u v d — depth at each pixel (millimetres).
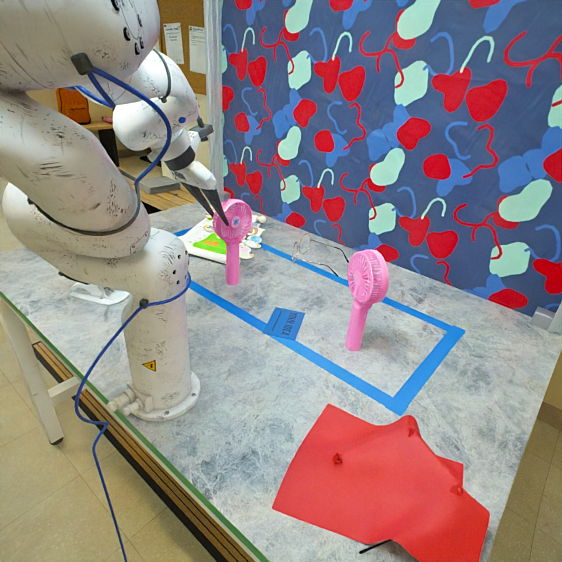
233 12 1240
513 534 1267
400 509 529
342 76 1087
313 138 1220
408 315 966
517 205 926
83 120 4081
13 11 272
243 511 531
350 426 664
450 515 502
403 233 1141
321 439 636
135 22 314
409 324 933
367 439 611
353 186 1191
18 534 1178
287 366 779
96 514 1223
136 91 321
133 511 1238
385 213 1155
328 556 490
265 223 1412
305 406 695
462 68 897
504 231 966
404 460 565
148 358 592
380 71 1016
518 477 1438
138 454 1405
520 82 840
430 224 1080
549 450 1551
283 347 828
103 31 280
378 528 513
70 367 765
